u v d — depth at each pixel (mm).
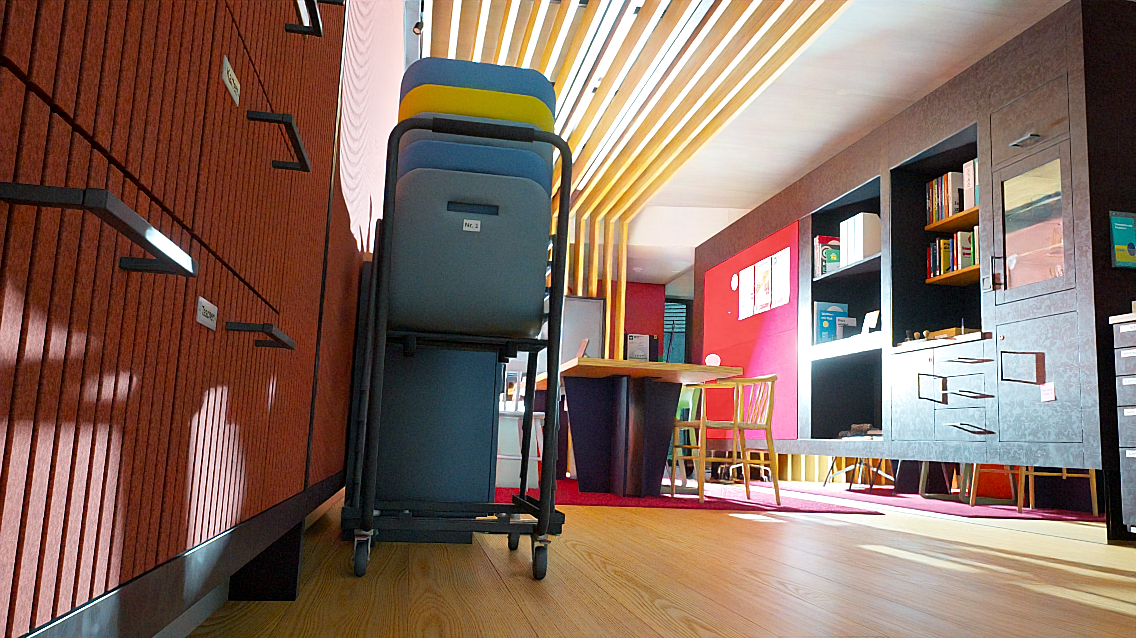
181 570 733
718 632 1447
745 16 4663
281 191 1100
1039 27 3825
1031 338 3740
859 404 5825
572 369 4622
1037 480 3781
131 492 585
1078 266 3501
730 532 3198
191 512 751
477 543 2524
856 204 5691
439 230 2016
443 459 2516
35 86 406
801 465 6051
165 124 602
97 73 475
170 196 625
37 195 376
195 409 739
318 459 1780
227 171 797
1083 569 2554
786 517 4052
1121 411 3258
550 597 1702
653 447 5150
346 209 2018
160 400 635
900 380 4721
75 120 454
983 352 4049
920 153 4687
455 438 2530
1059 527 3637
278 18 999
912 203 4974
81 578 503
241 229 875
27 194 375
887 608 1748
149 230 443
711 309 7826
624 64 5335
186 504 732
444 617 1470
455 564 2088
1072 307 3517
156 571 658
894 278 4888
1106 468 3317
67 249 451
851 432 5574
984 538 3423
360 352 2512
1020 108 3912
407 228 2011
